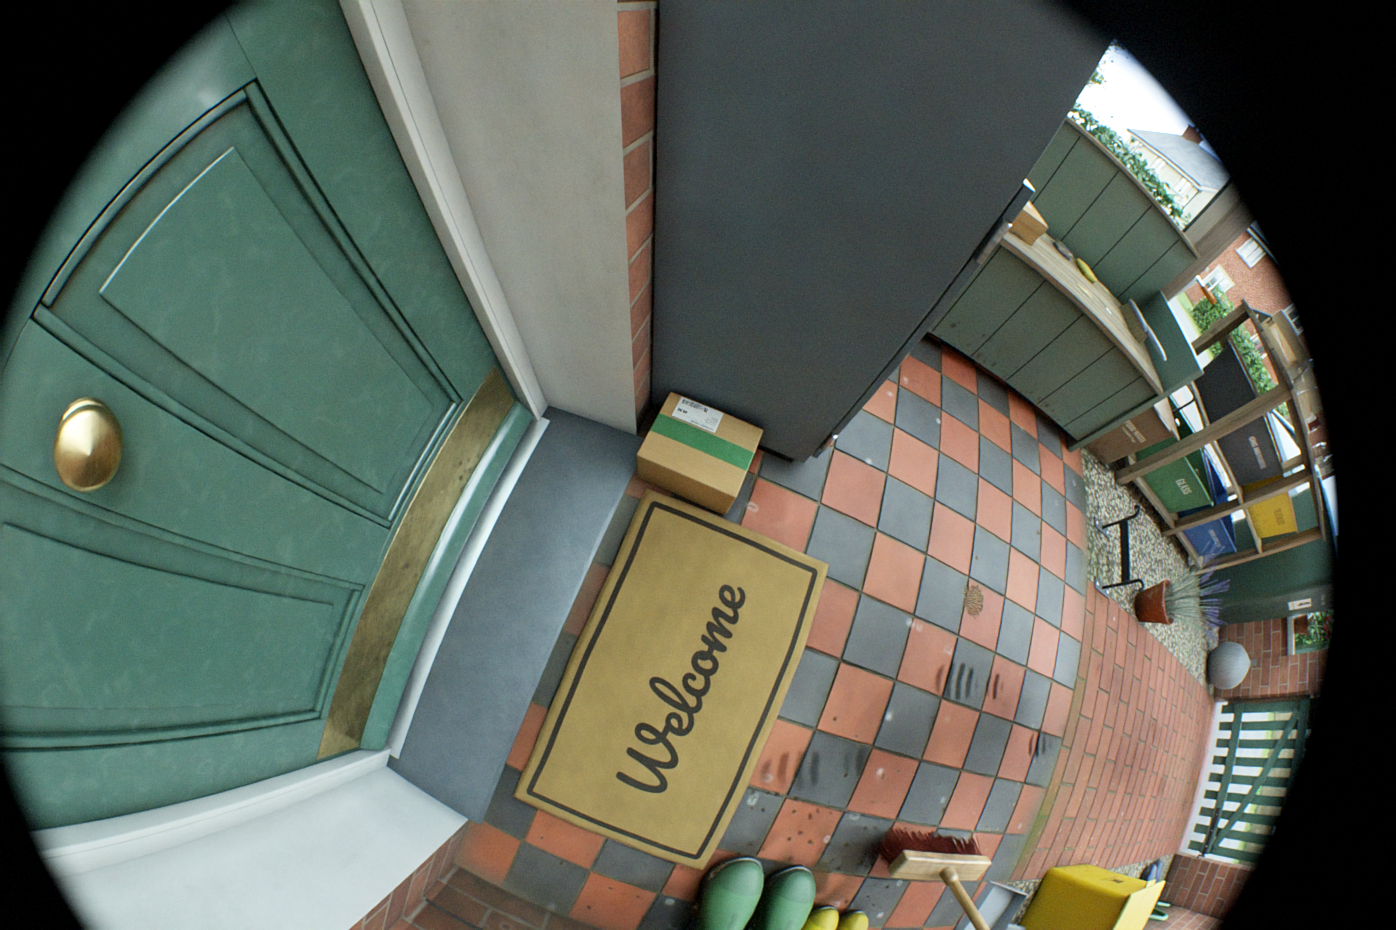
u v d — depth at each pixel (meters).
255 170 0.119
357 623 0.525
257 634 0.331
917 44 0.087
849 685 0.715
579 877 0.616
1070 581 0.764
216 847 0.195
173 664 0.204
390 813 0.518
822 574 0.764
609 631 0.736
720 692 0.710
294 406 0.303
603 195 0.308
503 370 0.670
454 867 0.597
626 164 0.270
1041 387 0.772
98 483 0.087
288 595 0.381
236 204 0.124
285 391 0.283
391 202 0.271
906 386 0.892
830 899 0.593
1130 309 0.456
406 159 0.242
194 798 0.206
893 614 0.749
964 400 0.892
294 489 0.338
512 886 0.604
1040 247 0.506
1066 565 0.776
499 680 0.710
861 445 0.842
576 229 0.363
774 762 0.680
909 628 0.744
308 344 0.285
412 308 0.397
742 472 0.701
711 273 0.443
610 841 0.639
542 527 0.783
